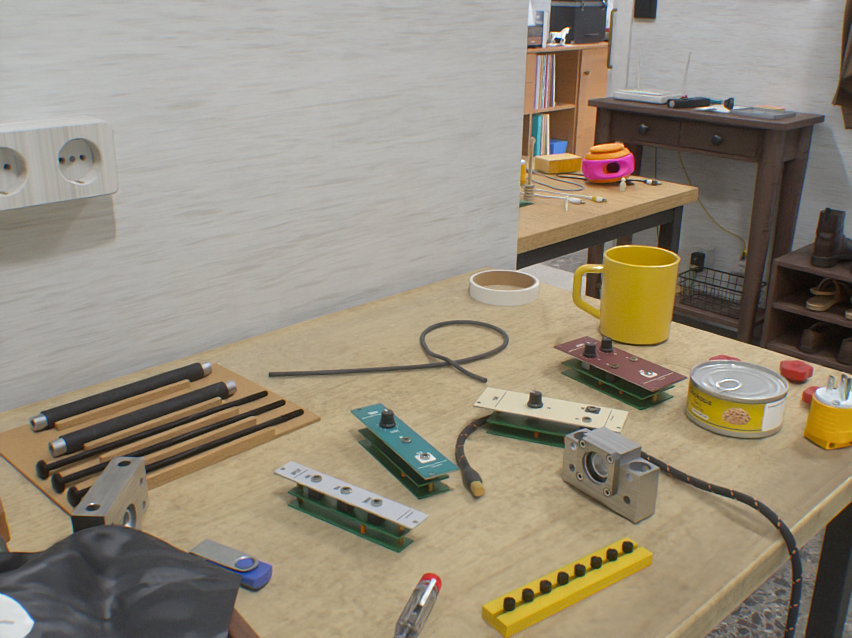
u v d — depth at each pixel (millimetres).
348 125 1038
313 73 985
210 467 734
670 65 3149
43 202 776
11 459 735
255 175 967
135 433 773
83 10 795
